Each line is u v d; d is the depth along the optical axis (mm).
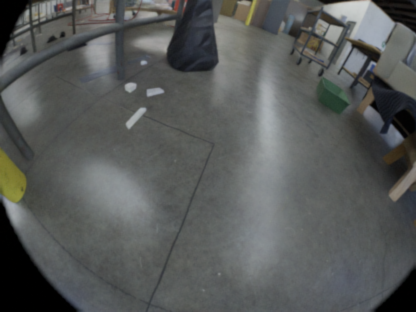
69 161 329
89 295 121
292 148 656
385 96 753
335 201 498
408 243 335
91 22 1593
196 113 649
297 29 8582
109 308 121
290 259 319
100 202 299
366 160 783
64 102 465
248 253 320
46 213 197
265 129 698
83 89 555
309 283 263
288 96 1044
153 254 263
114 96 584
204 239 325
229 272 275
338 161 685
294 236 374
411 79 689
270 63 1544
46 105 413
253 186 474
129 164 406
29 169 233
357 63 4382
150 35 1332
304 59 2661
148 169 417
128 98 600
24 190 184
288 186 505
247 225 377
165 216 340
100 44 964
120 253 235
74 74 612
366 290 207
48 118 382
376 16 2986
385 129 624
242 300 223
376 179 672
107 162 383
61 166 305
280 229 385
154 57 951
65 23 1555
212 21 894
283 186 500
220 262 290
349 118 1192
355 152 804
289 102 977
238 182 471
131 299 163
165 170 432
